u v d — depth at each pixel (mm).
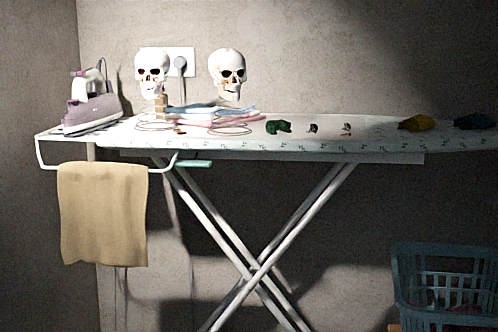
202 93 1829
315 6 1714
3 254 1477
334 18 1713
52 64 1695
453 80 1697
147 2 1793
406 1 1670
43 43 1642
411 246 1788
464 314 1368
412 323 1426
